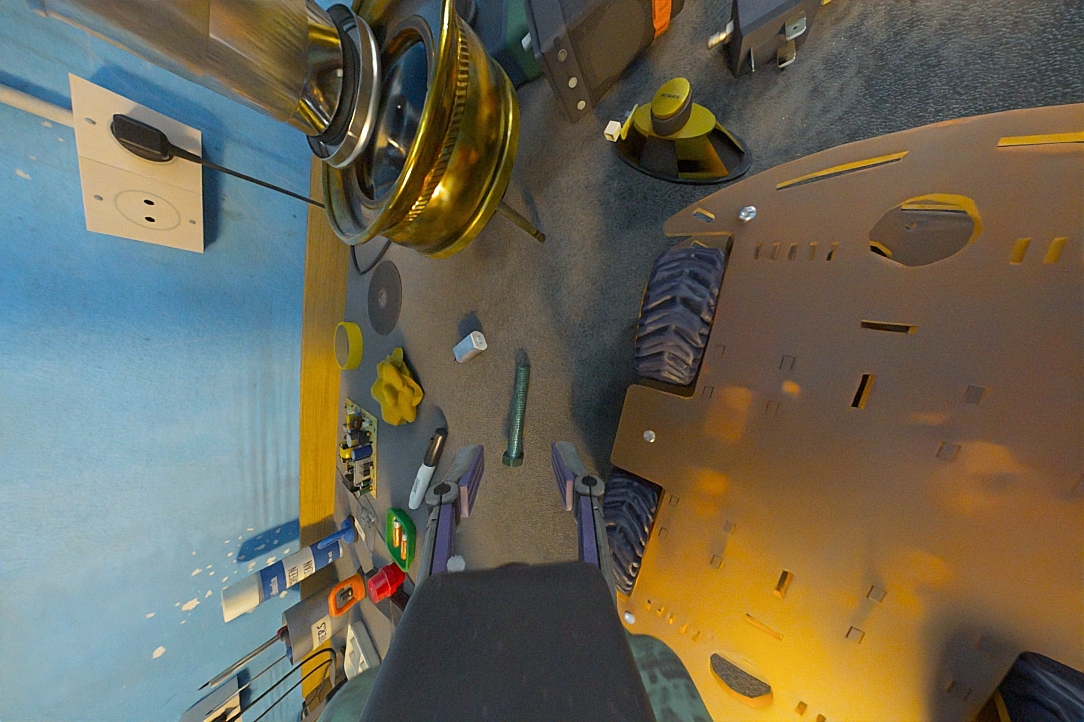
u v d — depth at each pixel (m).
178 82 0.258
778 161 0.112
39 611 0.283
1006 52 0.077
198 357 0.333
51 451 0.262
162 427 0.324
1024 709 0.055
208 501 0.383
